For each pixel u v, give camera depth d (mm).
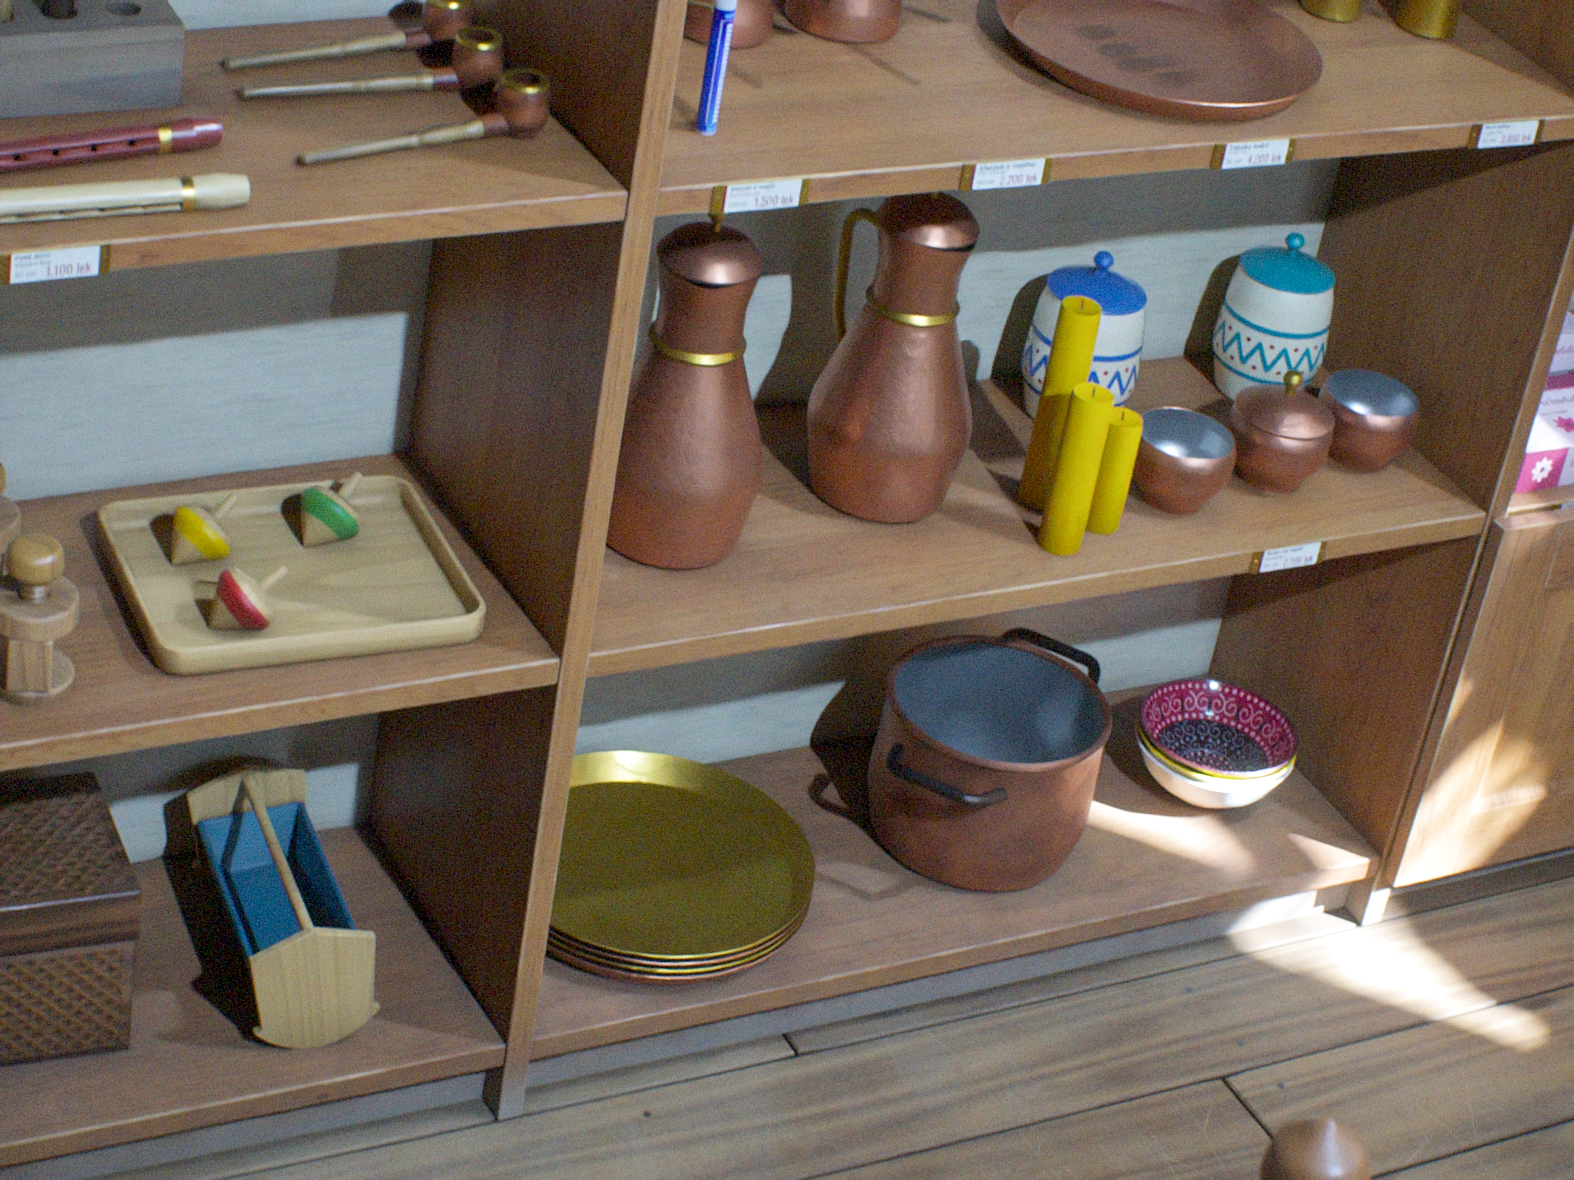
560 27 2340
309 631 2448
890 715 2915
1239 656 3234
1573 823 3148
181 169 2207
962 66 2542
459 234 2231
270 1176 2617
